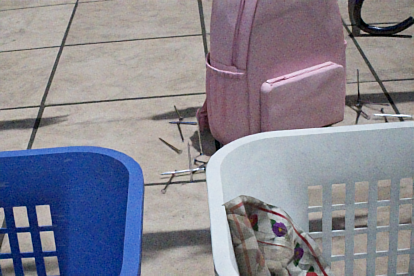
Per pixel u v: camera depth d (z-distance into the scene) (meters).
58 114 1.871
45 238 1.409
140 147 1.685
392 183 1.108
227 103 1.577
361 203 1.120
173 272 1.288
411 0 2.397
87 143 1.723
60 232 1.148
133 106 1.871
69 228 1.145
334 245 1.308
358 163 1.100
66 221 1.142
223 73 1.556
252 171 1.095
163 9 2.494
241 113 1.573
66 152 1.107
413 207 1.120
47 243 1.394
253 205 1.040
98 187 1.111
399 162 1.097
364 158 1.097
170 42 2.226
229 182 1.062
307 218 1.130
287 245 1.073
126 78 2.022
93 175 1.110
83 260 1.159
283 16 1.516
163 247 1.354
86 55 2.196
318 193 1.457
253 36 1.504
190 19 2.386
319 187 1.476
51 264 1.337
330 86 1.606
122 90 1.957
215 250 0.870
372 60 1.992
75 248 1.155
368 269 1.155
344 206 1.122
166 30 2.316
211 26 1.591
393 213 1.124
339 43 1.615
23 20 2.533
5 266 1.342
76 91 1.977
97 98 1.928
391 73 1.911
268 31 1.514
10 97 1.988
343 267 1.251
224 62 1.562
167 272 1.290
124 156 1.080
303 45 1.568
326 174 1.106
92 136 1.751
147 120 1.797
